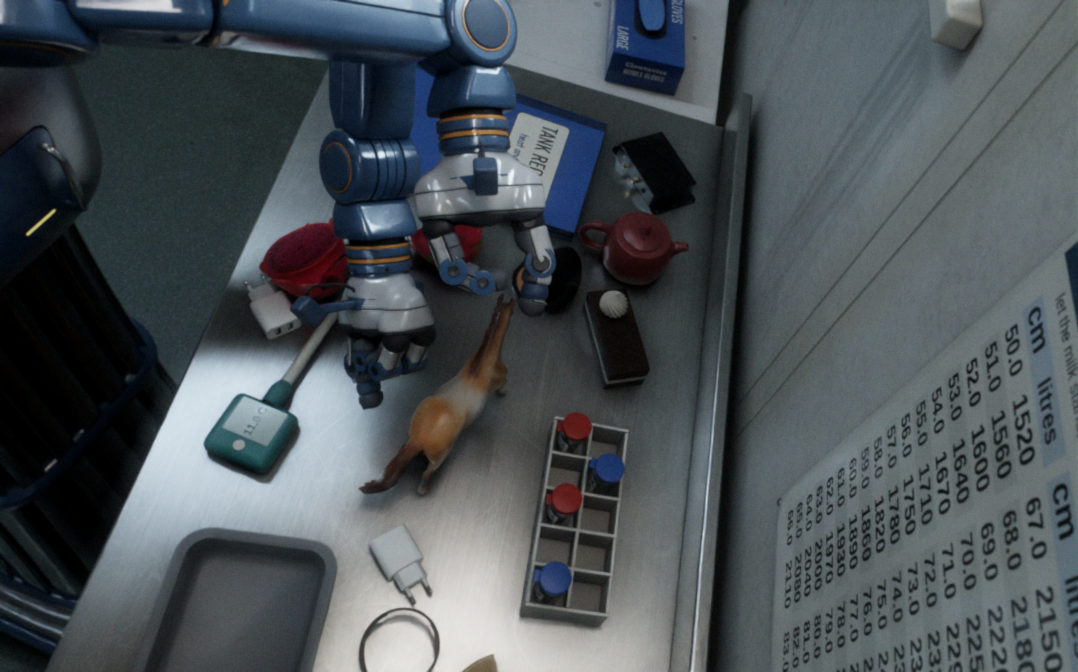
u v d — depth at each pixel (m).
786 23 1.305
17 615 1.399
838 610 0.654
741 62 1.575
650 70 1.420
